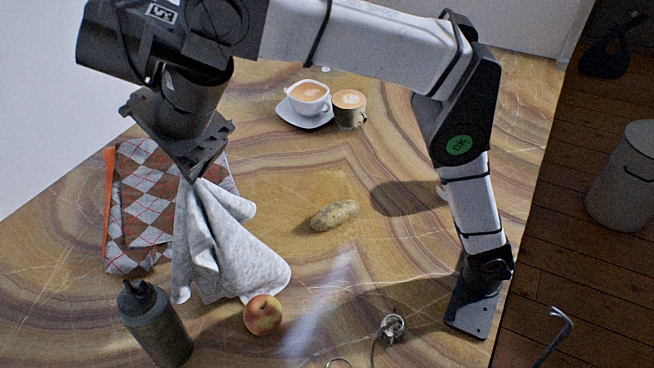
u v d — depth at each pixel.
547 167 2.055
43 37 0.784
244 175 0.905
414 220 0.812
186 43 0.325
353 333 0.656
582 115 2.342
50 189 0.884
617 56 2.485
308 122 1.018
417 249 0.765
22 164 0.826
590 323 1.496
